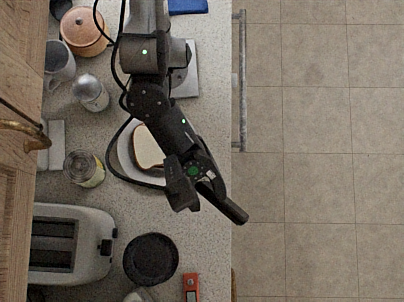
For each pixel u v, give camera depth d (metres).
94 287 1.087
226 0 1.215
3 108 0.563
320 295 1.955
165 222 1.112
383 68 2.135
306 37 2.167
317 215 2.016
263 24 2.181
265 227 2.009
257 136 2.083
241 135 1.353
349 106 2.104
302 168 2.054
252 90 2.122
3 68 0.562
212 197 0.873
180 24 1.204
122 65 0.696
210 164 0.806
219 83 1.174
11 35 0.599
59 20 1.186
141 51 0.686
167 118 0.755
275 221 2.013
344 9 2.190
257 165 2.059
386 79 2.125
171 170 0.752
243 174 2.052
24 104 0.628
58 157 1.128
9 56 0.579
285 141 2.077
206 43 1.194
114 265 1.095
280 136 2.082
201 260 1.095
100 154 1.144
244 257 1.987
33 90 0.659
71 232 0.992
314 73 2.134
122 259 1.098
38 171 1.138
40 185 1.132
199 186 0.880
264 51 2.156
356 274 1.969
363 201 2.025
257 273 1.974
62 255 0.983
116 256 1.099
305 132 2.084
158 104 0.730
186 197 0.706
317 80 2.128
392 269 1.971
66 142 1.151
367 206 2.021
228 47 1.192
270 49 2.158
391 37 2.162
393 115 2.094
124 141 1.131
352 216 2.014
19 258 0.617
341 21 2.179
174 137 0.774
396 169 2.049
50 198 1.126
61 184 1.132
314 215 2.016
